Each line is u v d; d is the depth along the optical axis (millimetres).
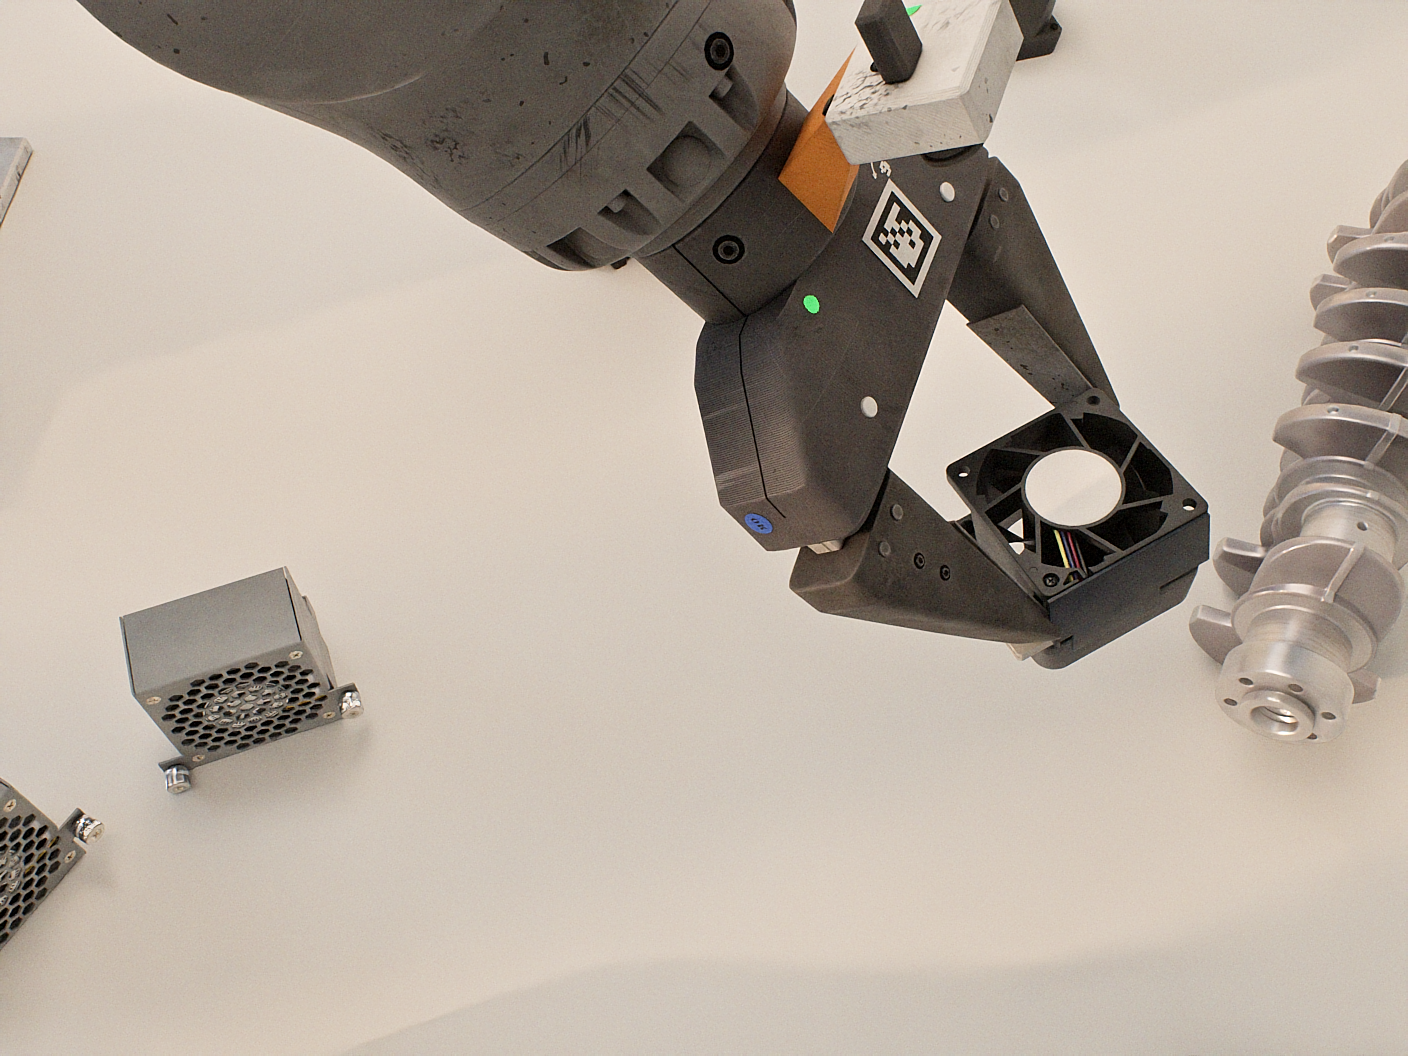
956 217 395
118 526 704
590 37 290
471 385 756
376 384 756
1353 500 581
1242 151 861
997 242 419
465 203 326
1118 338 774
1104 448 449
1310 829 613
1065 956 582
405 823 615
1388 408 640
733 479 363
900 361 369
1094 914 592
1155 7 941
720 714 645
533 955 582
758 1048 561
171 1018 568
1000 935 587
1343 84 896
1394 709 646
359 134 311
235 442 734
